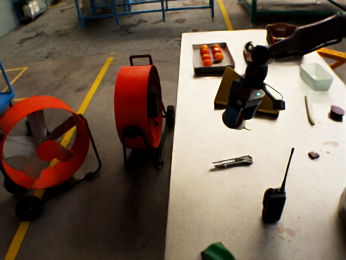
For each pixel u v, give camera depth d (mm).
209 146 1099
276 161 1001
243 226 809
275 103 654
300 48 596
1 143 1673
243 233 790
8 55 4878
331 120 1153
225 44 1833
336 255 695
